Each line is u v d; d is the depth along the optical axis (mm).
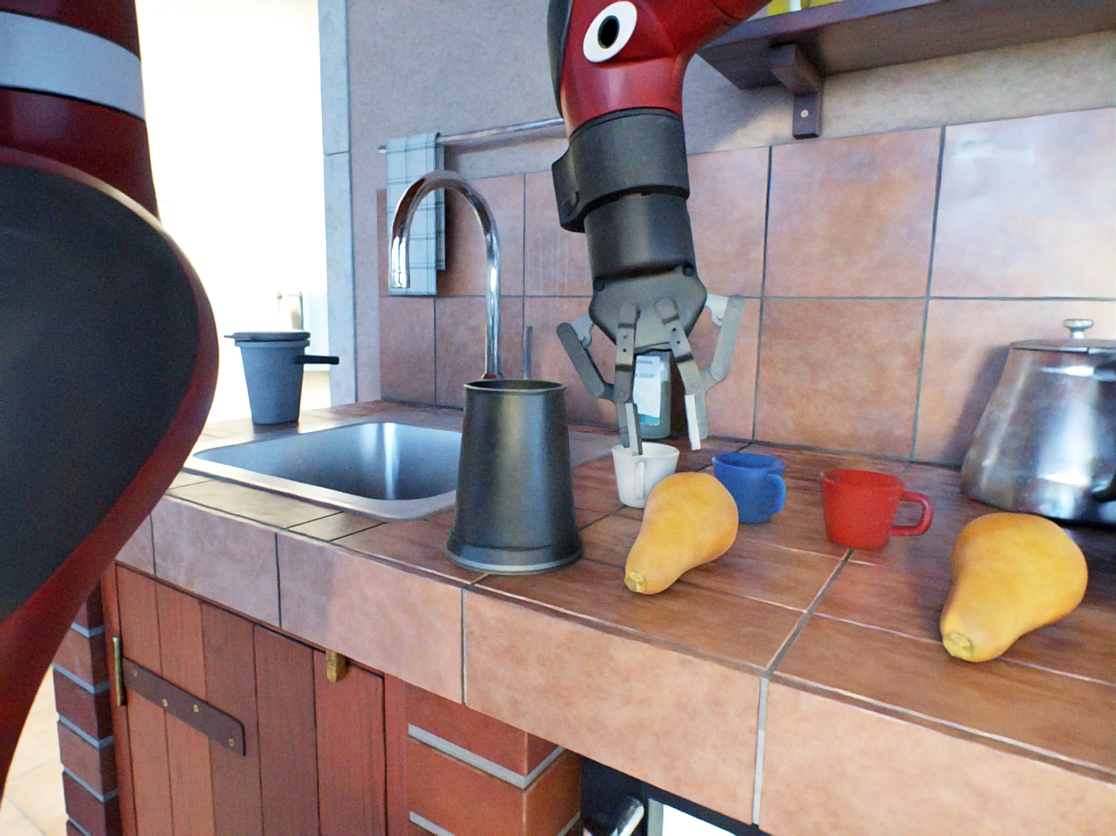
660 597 453
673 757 390
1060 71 759
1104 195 744
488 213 988
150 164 369
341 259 1410
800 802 352
